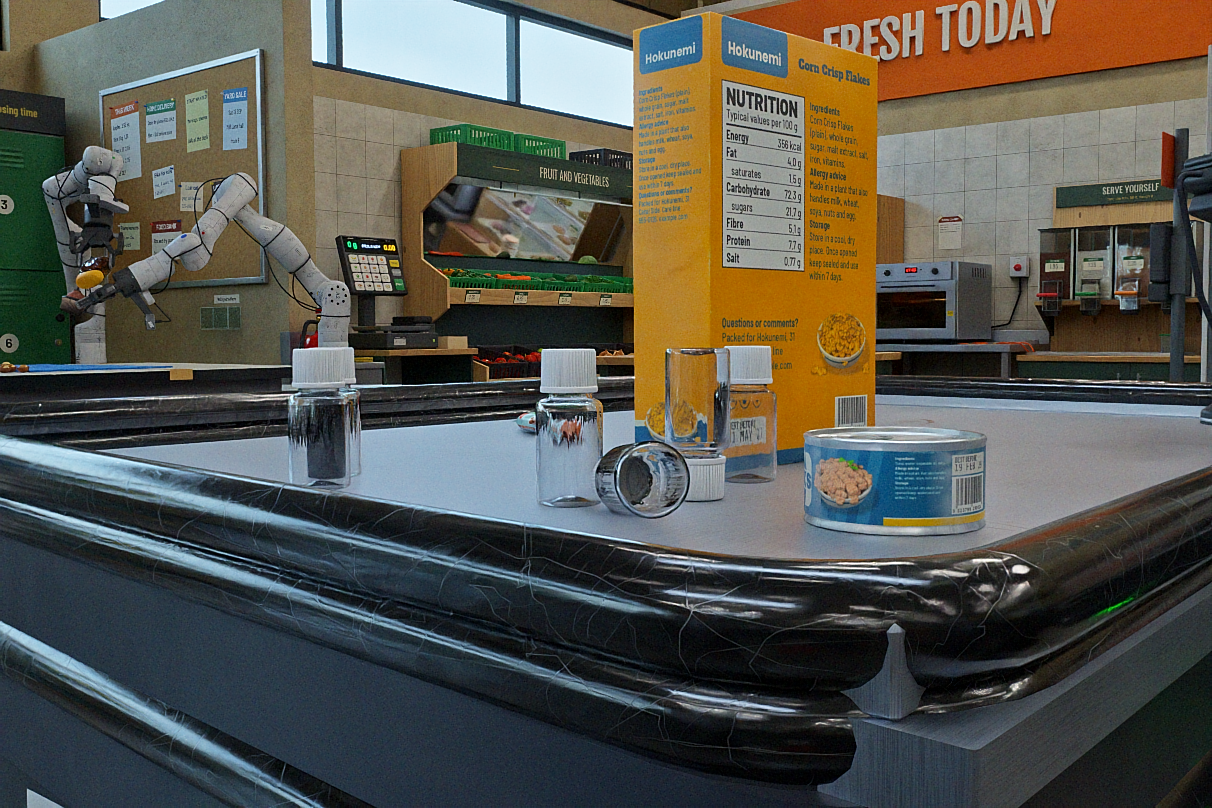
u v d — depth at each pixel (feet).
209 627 1.574
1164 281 13.334
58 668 1.920
